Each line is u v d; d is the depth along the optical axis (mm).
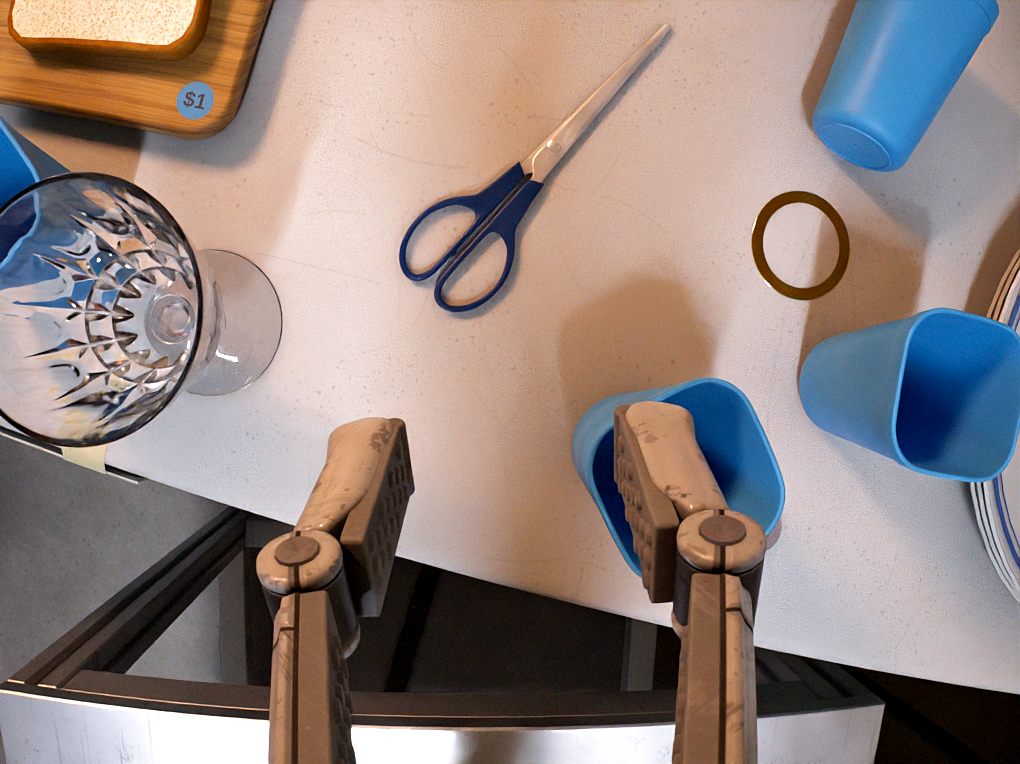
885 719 1161
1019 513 345
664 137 349
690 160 351
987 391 283
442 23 340
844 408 302
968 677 374
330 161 339
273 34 334
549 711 457
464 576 1098
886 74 304
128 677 459
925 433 315
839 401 307
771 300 356
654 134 349
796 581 362
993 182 363
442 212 343
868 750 449
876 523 365
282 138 337
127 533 1060
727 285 354
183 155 334
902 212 360
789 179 355
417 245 343
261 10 318
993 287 365
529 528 351
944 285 363
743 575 92
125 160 332
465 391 347
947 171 361
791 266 356
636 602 357
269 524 937
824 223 357
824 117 325
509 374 348
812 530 362
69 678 444
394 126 340
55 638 1056
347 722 83
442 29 340
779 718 442
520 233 346
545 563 353
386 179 341
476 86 342
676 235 351
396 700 465
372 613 108
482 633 1103
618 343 351
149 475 339
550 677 1113
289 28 335
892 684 1158
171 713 416
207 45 315
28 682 427
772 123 353
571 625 1112
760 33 351
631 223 350
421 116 341
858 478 363
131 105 313
